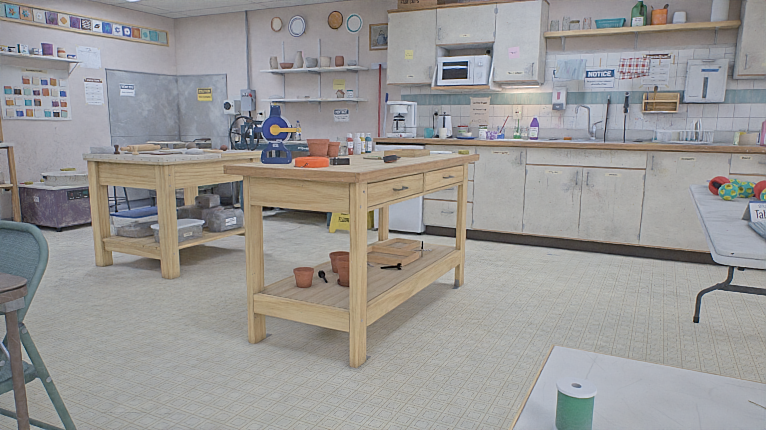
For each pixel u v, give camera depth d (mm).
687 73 4446
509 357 2526
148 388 2202
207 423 1951
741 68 4108
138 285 3572
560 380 461
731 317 3081
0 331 2777
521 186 4724
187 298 3320
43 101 5592
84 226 5526
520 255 4484
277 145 2540
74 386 2212
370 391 2194
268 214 6343
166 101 6965
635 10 4525
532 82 4955
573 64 4725
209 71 6842
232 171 2450
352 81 5964
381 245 3503
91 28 5989
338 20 5914
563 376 564
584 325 2937
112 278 3724
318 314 2444
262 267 2647
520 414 490
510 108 5239
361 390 2202
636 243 4381
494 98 5292
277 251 4542
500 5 4823
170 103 7024
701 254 4258
